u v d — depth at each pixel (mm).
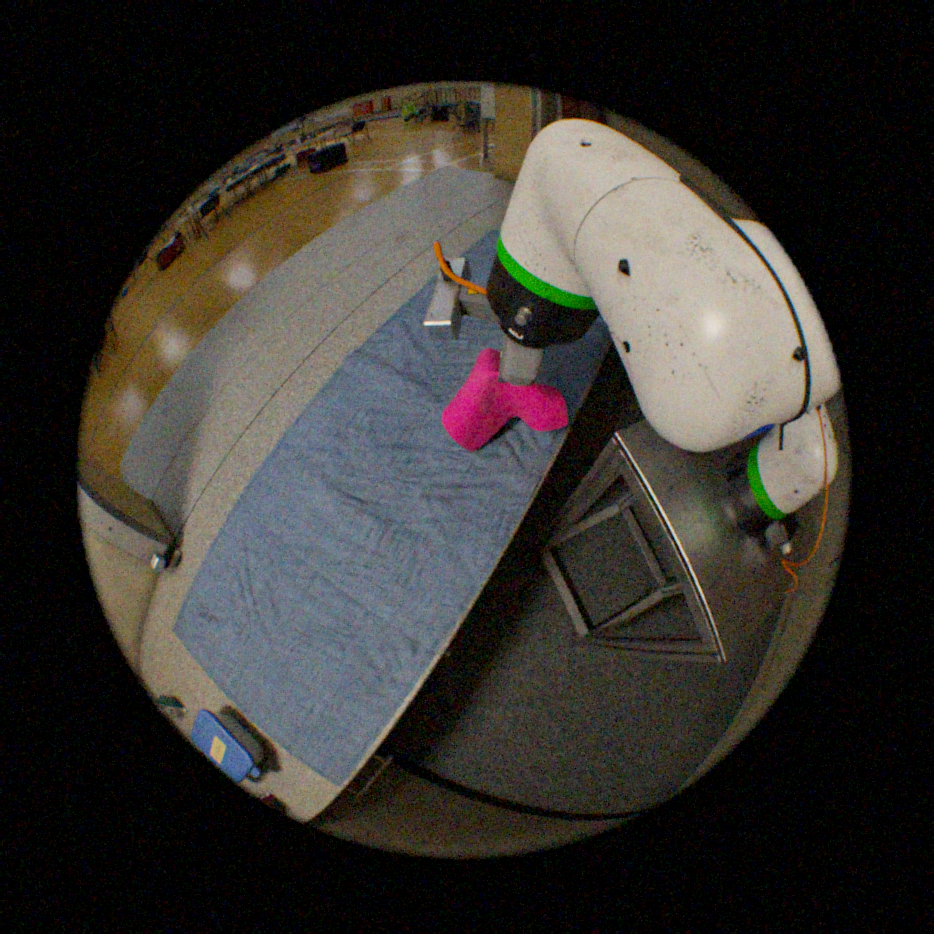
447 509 505
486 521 497
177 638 409
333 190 3022
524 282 224
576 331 263
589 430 1591
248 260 2428
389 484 521
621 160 101
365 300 697
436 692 1160
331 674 409
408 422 563
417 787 829
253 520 500
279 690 394
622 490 1469
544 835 585
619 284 121
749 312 80
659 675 1132
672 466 500
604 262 126
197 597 444
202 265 2611
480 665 1202
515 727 1091
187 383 634
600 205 115
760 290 75
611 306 133
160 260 2702
